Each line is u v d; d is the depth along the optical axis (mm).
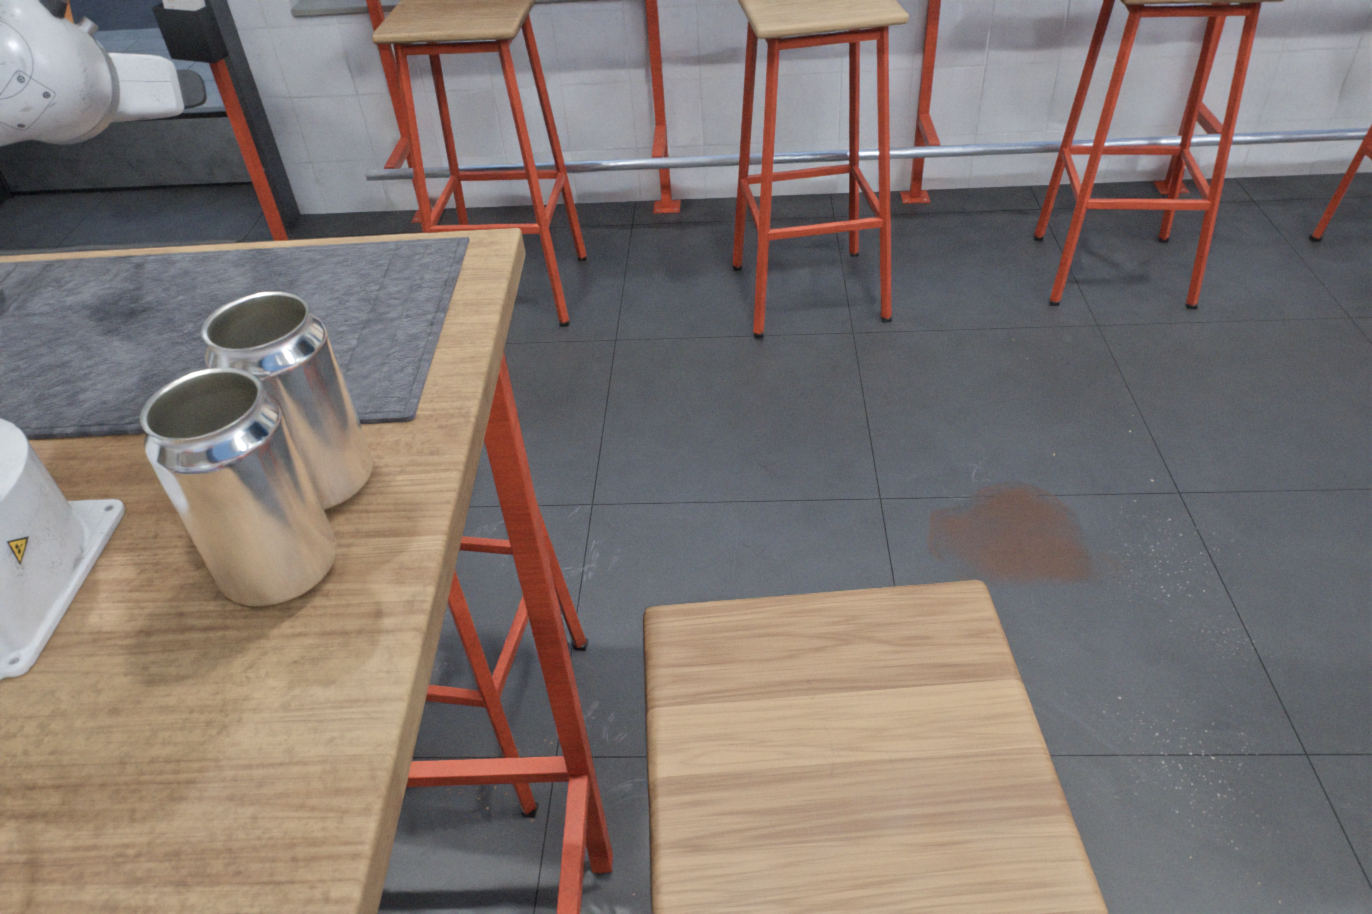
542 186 3101
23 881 440
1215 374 2315
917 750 798
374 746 481
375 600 550
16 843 454
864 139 2967
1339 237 2722
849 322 2560
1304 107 2860
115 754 486
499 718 1448
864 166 3023
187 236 3126
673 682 860
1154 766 1591
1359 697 1661
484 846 1558
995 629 882
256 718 497
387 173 2780
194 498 488
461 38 2161
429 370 709
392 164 2807
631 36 2792
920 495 2077
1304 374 2296
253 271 820
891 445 2199
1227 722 1641
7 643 524
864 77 2845
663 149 2790
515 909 1481
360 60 2861
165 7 2159
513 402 939
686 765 800
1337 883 1438
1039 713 1675
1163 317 2495
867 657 868
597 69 2856
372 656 521
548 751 1677
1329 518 1962
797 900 714
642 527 2056
